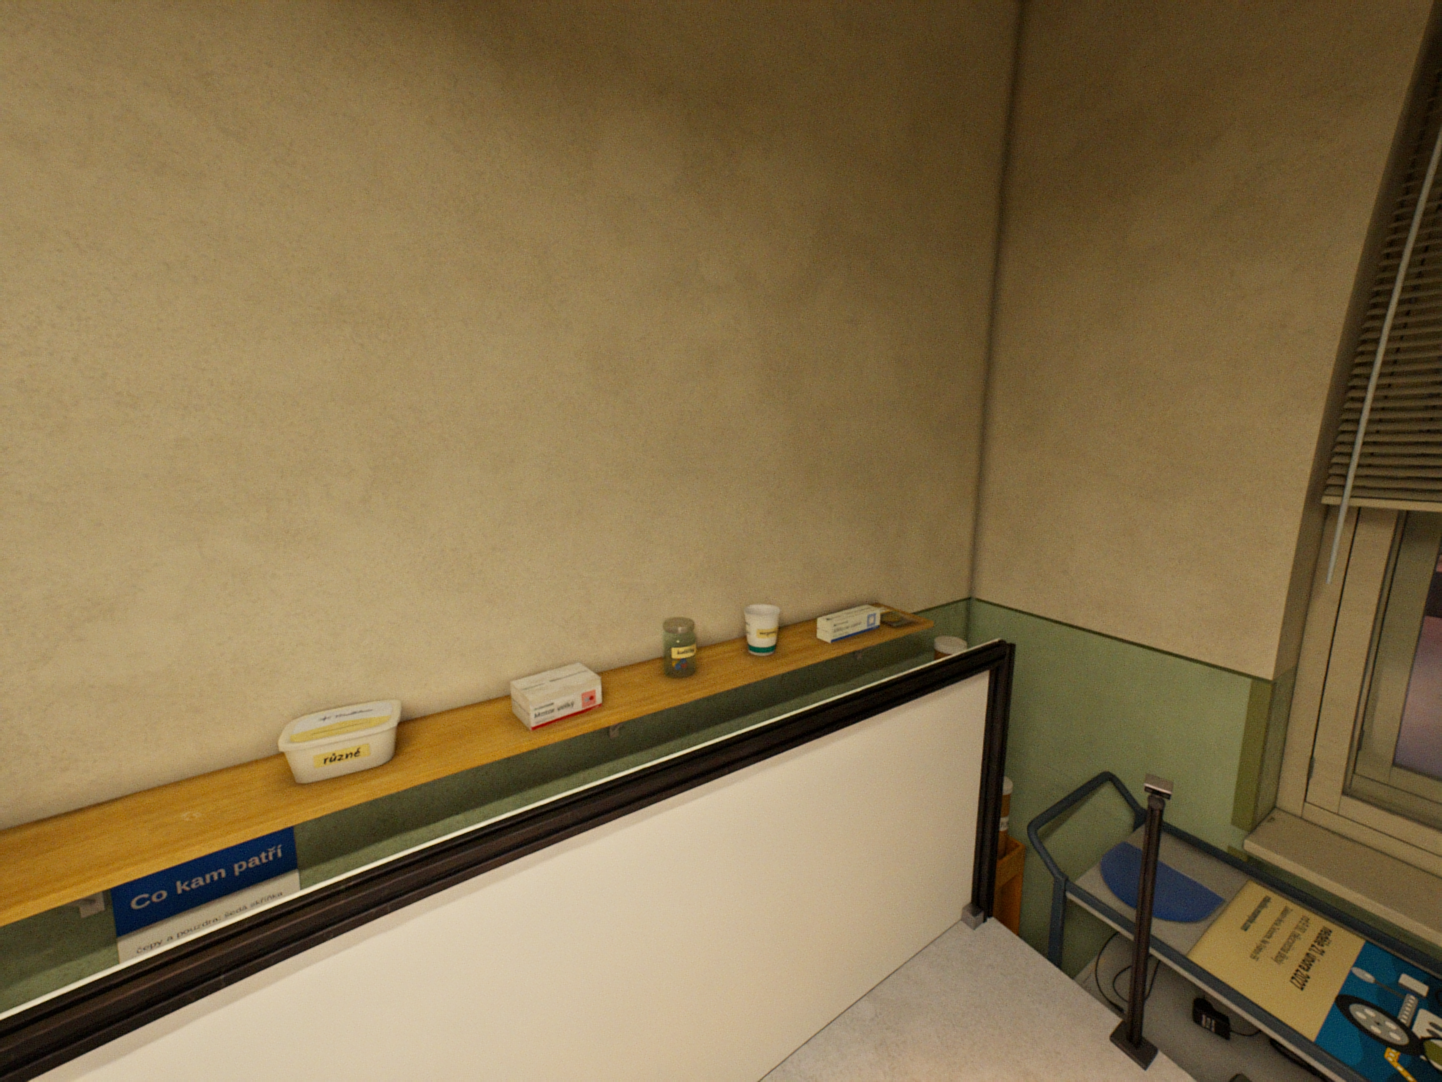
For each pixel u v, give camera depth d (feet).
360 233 3.278
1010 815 7.071
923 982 4.382
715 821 3.230
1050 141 5.945
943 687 4.044
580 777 4.557
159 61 2.816
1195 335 5.118
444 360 3.598
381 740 3.251
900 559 6.345
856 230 5.301
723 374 4.739
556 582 4.213
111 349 2.843
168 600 3.074
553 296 3.903
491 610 3.984
